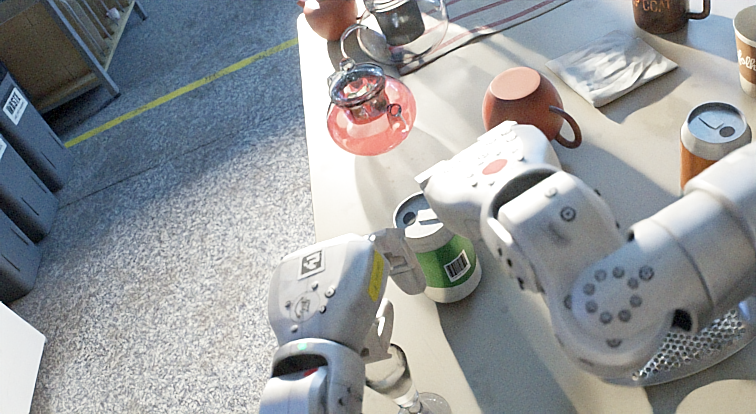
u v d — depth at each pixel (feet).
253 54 9.107
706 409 1.477
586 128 2.323
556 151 2.301
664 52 2.449
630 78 2.384
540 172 1.050
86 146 9.201
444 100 2.751
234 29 10.003
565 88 2.519
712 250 0.810
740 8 2.460
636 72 2.402
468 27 3.078
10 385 5.438
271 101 7.989
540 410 1.661
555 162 1.166
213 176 7.319
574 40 2.713
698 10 2.550
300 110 7.590
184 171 7.633
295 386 1.123
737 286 0.811
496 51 2.863
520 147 1.182
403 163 2.566
